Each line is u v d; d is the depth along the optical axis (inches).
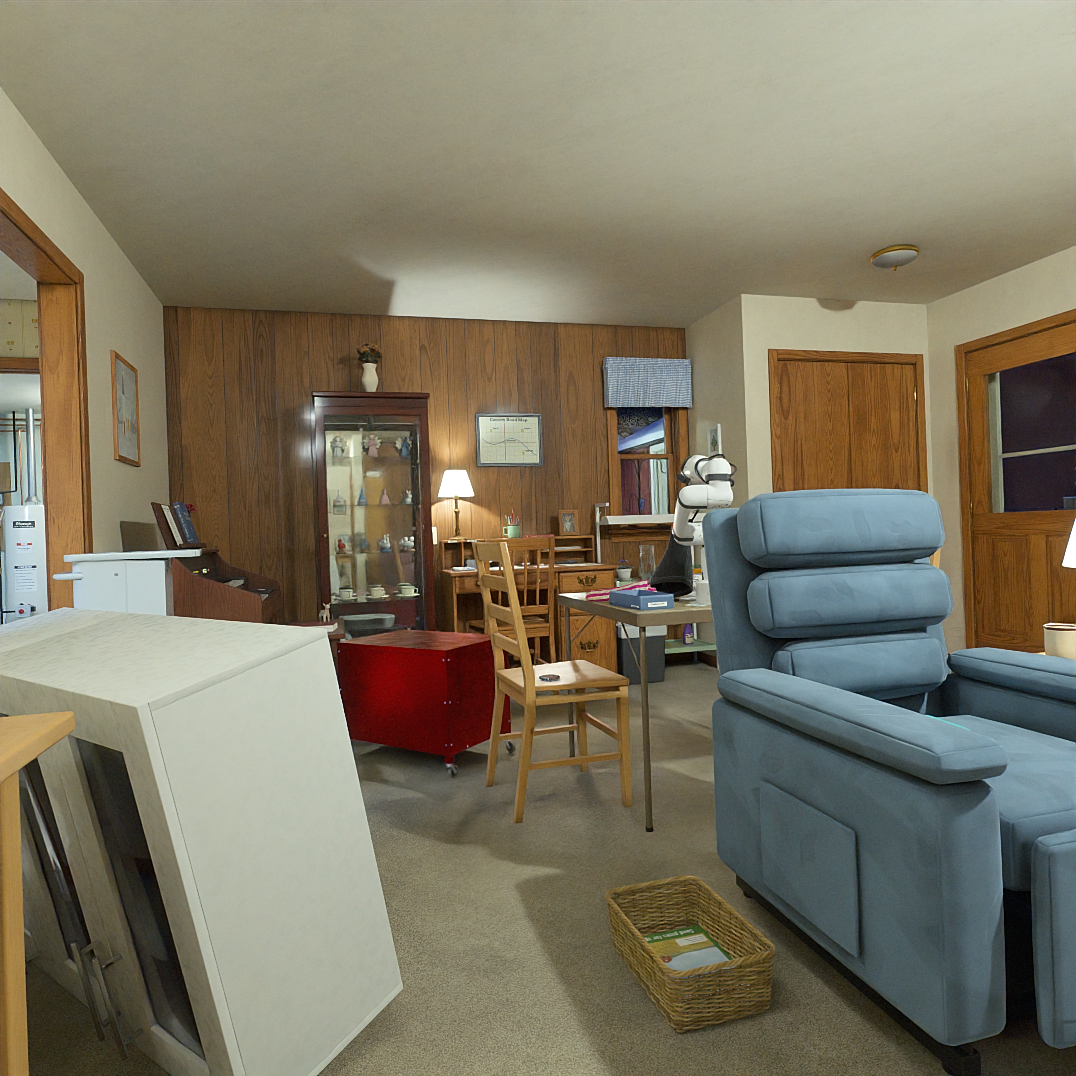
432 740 116.82
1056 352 162.17
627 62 90.16
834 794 53.75
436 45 85.80
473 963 65.82
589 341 203.82
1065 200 134.34
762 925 70.40
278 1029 48.96
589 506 203.33
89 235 122.86
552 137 106.73
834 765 53.76
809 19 83.59
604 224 137.82
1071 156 117.84
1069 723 64.55
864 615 72.61
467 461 194.50
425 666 117.34
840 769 53.11
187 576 122.17
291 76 90.60
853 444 190.48
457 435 193.87
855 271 168.66
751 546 72.33
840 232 145.57
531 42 85.86
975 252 159.20
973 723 67.80
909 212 137.21
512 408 197.86
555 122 102.84
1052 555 164.76
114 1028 52.91
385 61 88.37
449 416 193.37
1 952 34.94
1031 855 47.47
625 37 85.56
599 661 178.61
